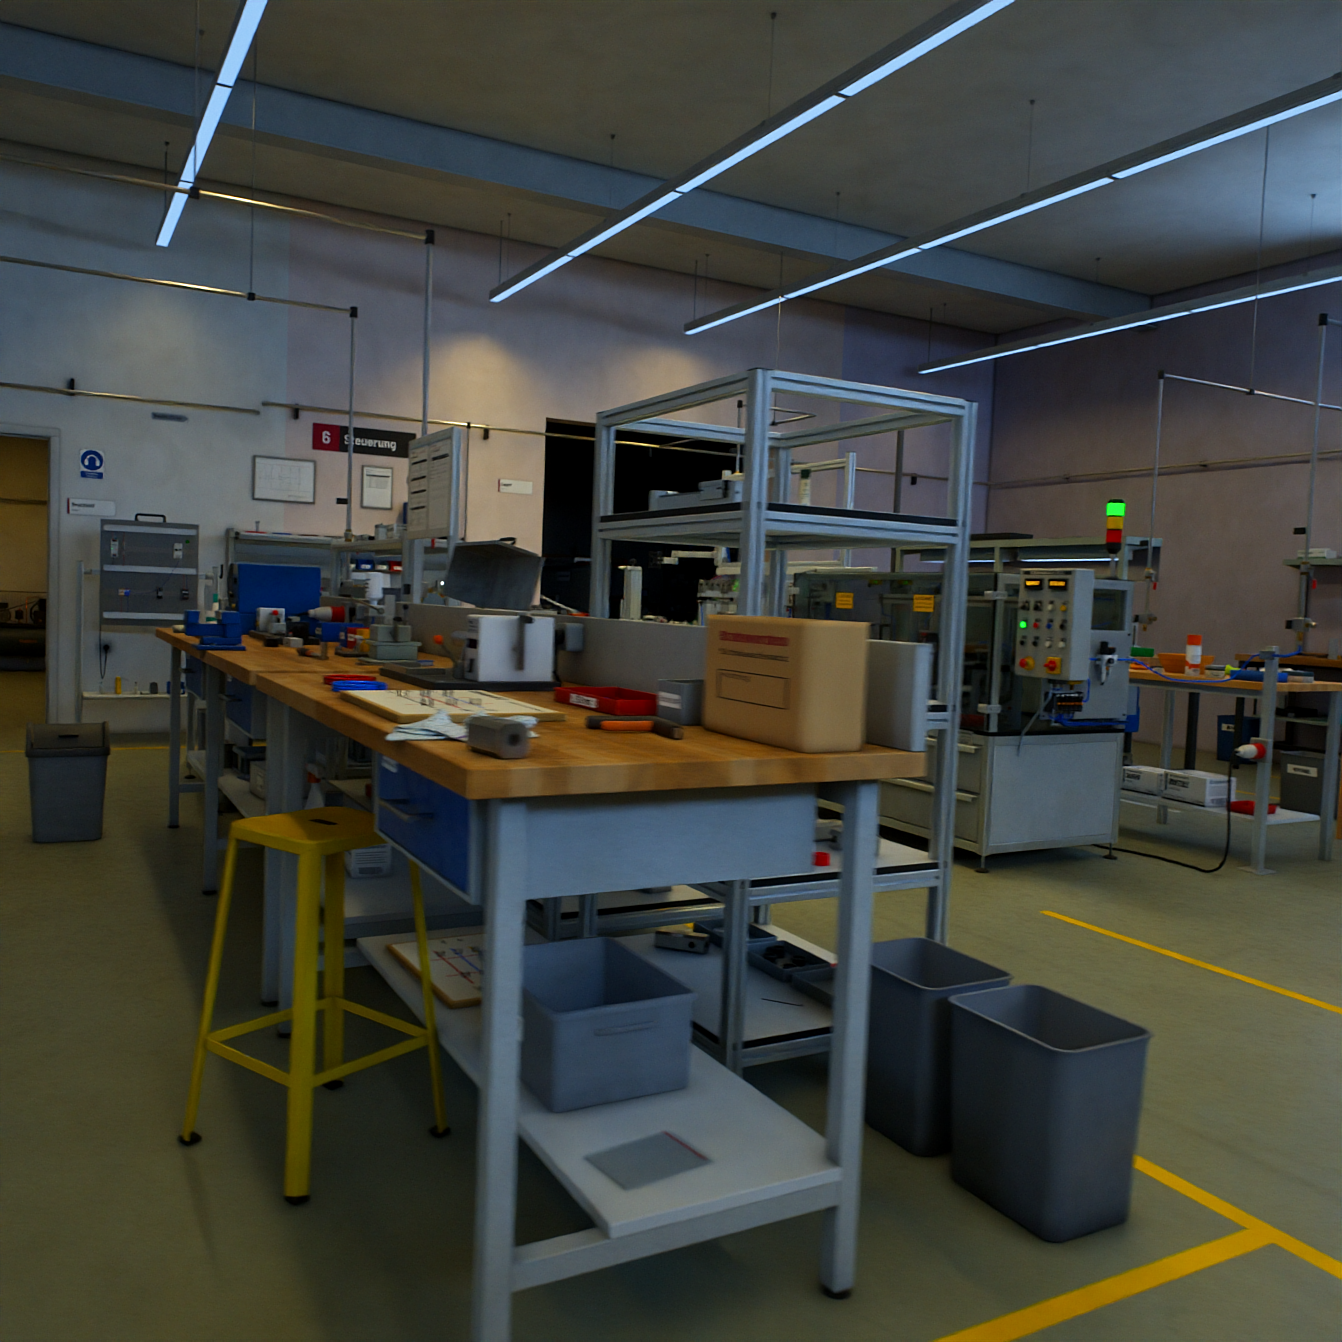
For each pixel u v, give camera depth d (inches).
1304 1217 86.67
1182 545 396.79
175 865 179.30
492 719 63.04
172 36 242.54
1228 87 246.42
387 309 355.16
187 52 249.63
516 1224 81.36
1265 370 370.47
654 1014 82.52
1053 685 201.07
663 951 124.90
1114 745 210.04
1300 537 359.85
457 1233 79.92
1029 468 458.04
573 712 87.24
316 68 254.86
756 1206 70.45
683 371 405.89
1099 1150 82.58
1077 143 278.86
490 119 278.63
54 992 122.83
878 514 103.41
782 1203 71.39
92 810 193.59
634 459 669.86
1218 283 385.41
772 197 324.47
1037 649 188.88
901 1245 80.66
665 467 679.93
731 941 99.11
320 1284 73.47
